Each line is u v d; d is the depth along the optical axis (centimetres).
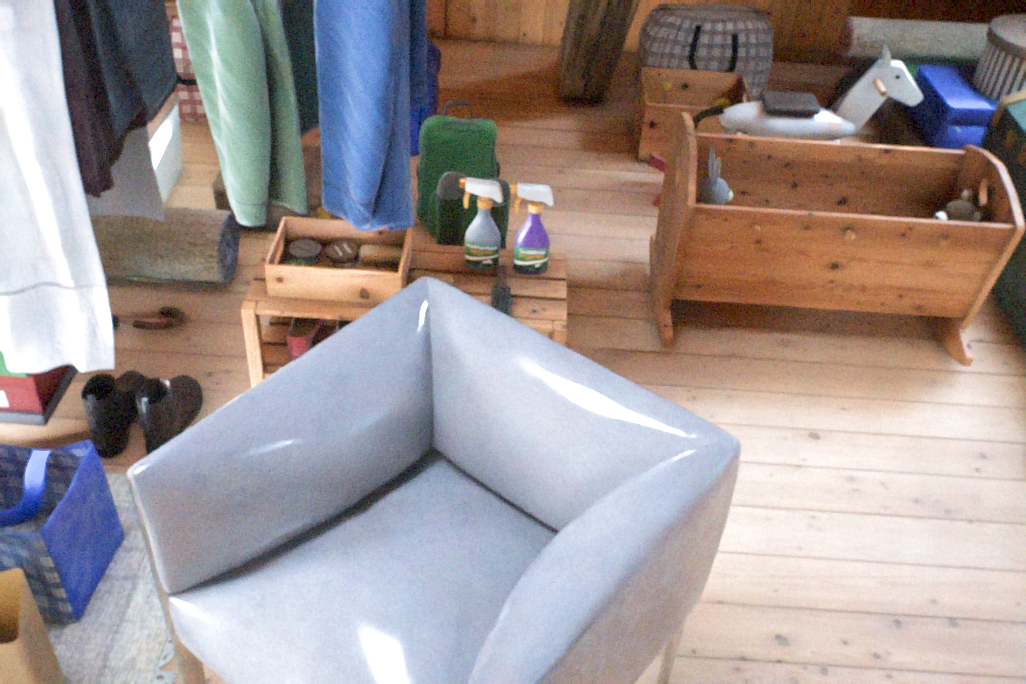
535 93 417.9
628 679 166.0
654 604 156.3
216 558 163.5
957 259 270.9
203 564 163.2
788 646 216.7
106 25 187.2
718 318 305.5
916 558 237.5
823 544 239.2
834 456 262.4
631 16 322.0
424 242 328.5
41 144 185.9
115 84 193.3
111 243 290.5
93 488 211.2
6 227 196.6
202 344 283.0
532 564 151.2
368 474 174.9
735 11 390.4
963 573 234.7
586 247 331.4
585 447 167.3
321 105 178.8
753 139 292.5
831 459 261.5
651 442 164.2
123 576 220.5
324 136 182.6
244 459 158.7
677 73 387.2
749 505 247.5
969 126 348.7
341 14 166.4
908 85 318.9
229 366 276.5
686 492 151.6
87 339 215.8
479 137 313.1
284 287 221.9
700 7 391.6
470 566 166.9
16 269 202.3
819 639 218.5
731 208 261.6
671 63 392.0
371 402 173.0
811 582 230.3
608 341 294.0
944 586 231.5
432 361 184.3
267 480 161.6
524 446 171.9
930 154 293.3
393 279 219.4
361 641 155.9
